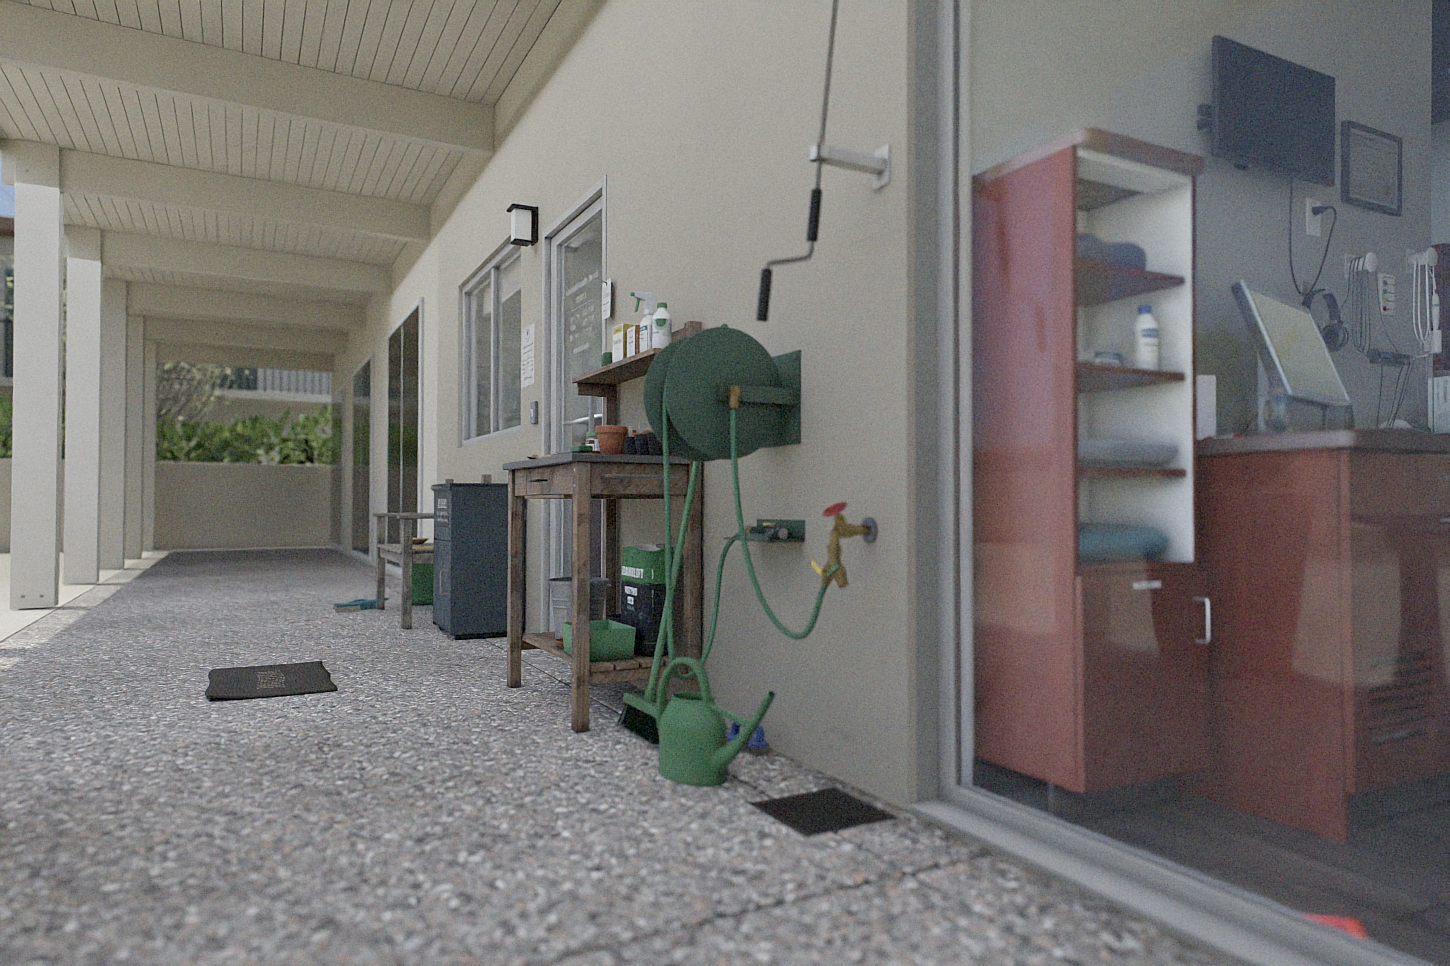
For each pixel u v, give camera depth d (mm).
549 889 1672
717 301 2958
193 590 7494
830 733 2370
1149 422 2227
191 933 1514
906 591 2106
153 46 4774
